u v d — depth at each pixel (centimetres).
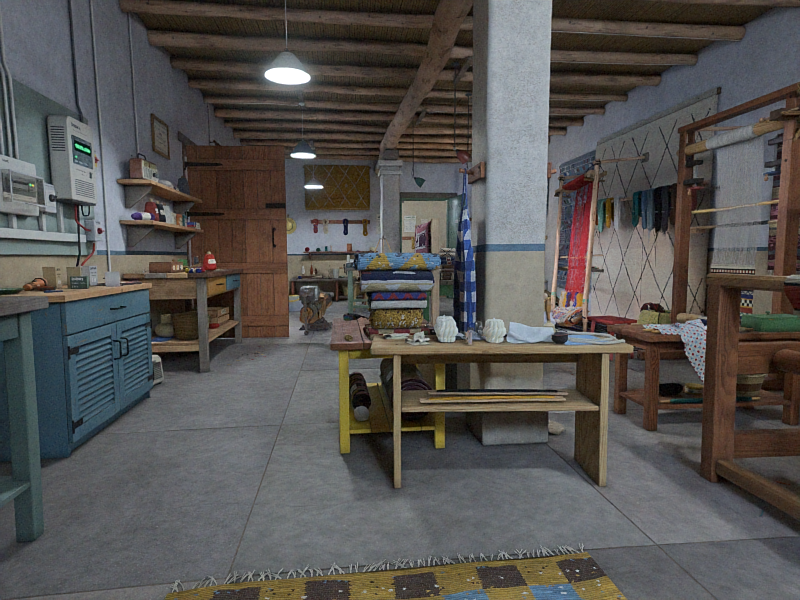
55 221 292.3
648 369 258.5
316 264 1032.2
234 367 414.1
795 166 324.7
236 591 137.0
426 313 513.4
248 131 798.6
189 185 539.8
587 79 555.8
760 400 269.3
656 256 568.0
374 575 143.0
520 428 240.9
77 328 235.6
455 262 257.9
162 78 480.7
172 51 498.6
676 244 431.2
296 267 1027.8
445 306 896.3
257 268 548.4
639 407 300.1
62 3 310.8
